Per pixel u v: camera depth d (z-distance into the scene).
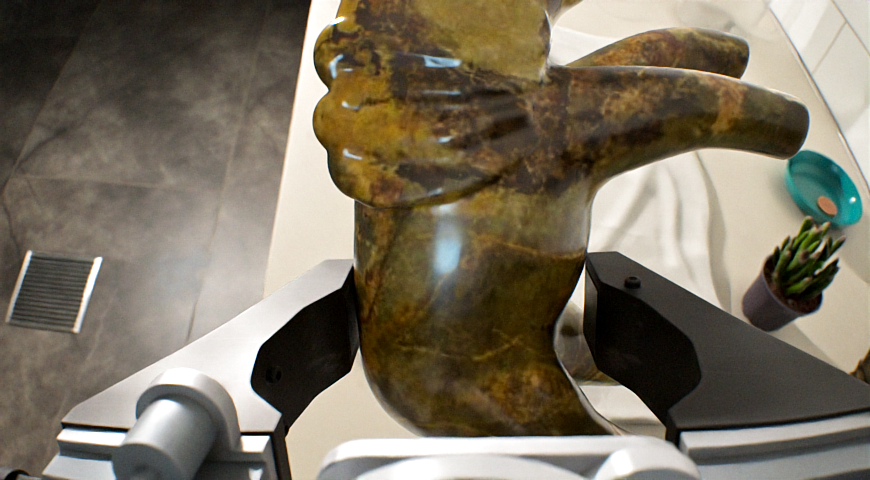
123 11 1.963
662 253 0.519
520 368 0.148
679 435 0.095
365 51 0.146
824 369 0.105
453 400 0.148
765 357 0.111
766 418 0.094
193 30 1.952
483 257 0.143
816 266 0.434
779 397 0.099
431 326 0.146
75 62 1.792
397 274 0.148
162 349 1.321
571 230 0.151
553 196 0.146
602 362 0.155
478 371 0.147
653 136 0.141
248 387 0.112
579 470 0.075
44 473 0.092
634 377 0.145
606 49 0.173
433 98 0.142
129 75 1.790
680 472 0.069
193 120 1.724
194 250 1.479
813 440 0.089
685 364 0.123
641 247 0.519
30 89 1.701
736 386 0.104
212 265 1.462
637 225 0.533
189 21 1.976
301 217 0.484
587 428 0.147
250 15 2.040
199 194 1.578
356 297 0.163
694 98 0.138
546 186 0.145
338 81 0.149
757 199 0.582
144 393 0.094
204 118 1.735
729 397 0.101
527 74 0.142
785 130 0.138
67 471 0.094
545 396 0.148
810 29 0.736
